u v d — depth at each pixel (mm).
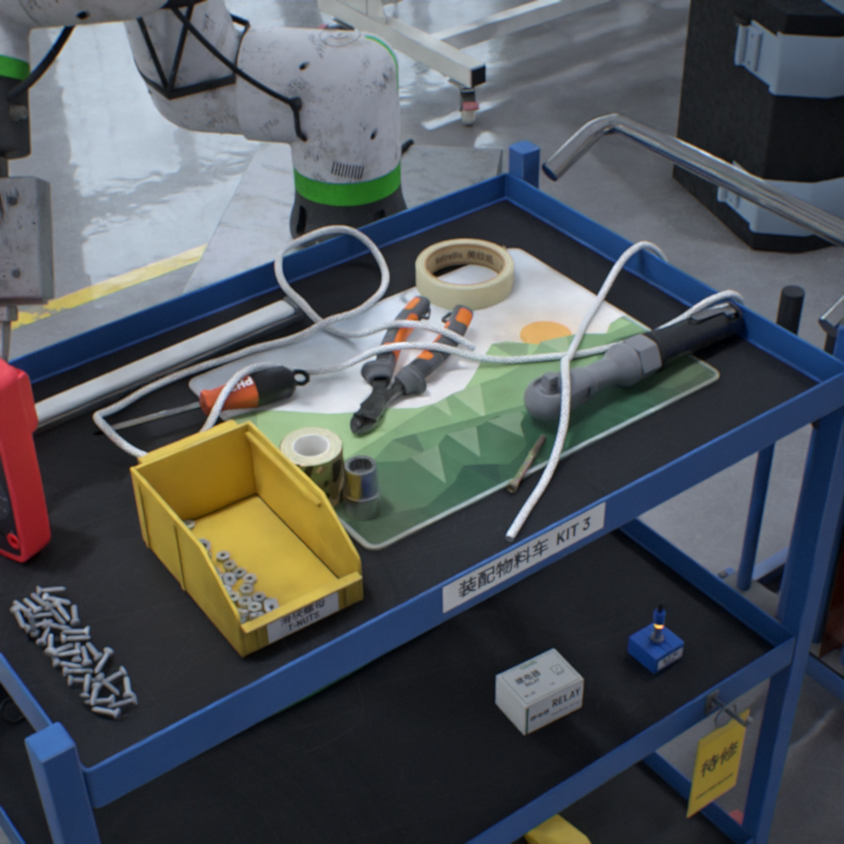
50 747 923
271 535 1157
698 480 1212
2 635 1084
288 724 1445
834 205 2973
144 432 1274
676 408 1280
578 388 1244
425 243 1514
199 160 3434
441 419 1272
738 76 2937
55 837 979
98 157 3461
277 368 1290
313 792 1379
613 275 1413
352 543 1153
